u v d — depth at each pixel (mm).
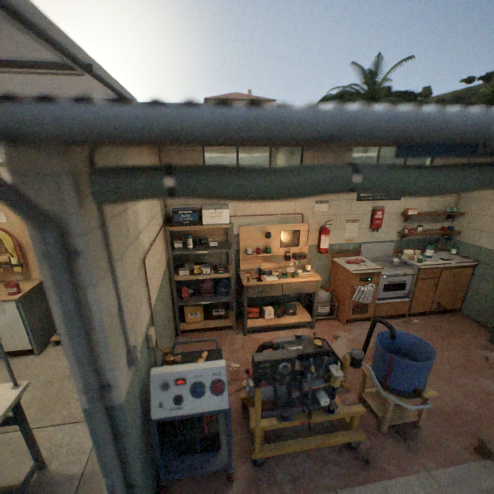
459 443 2270
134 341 1636
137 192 999
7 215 3236
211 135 708
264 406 2641
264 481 2010
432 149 1118
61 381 2979
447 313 4263
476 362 3199
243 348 3490
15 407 1861
